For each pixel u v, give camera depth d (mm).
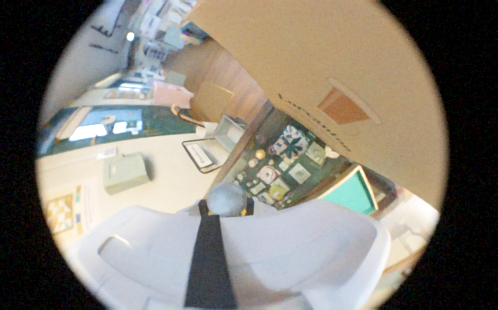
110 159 234
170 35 1074
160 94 1120
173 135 900
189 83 1733
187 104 1761
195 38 1090
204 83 1460
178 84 1791
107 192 161
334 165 435
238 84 1132
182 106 1650
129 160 345
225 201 81
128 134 491
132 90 899
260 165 728
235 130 1135
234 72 1110
